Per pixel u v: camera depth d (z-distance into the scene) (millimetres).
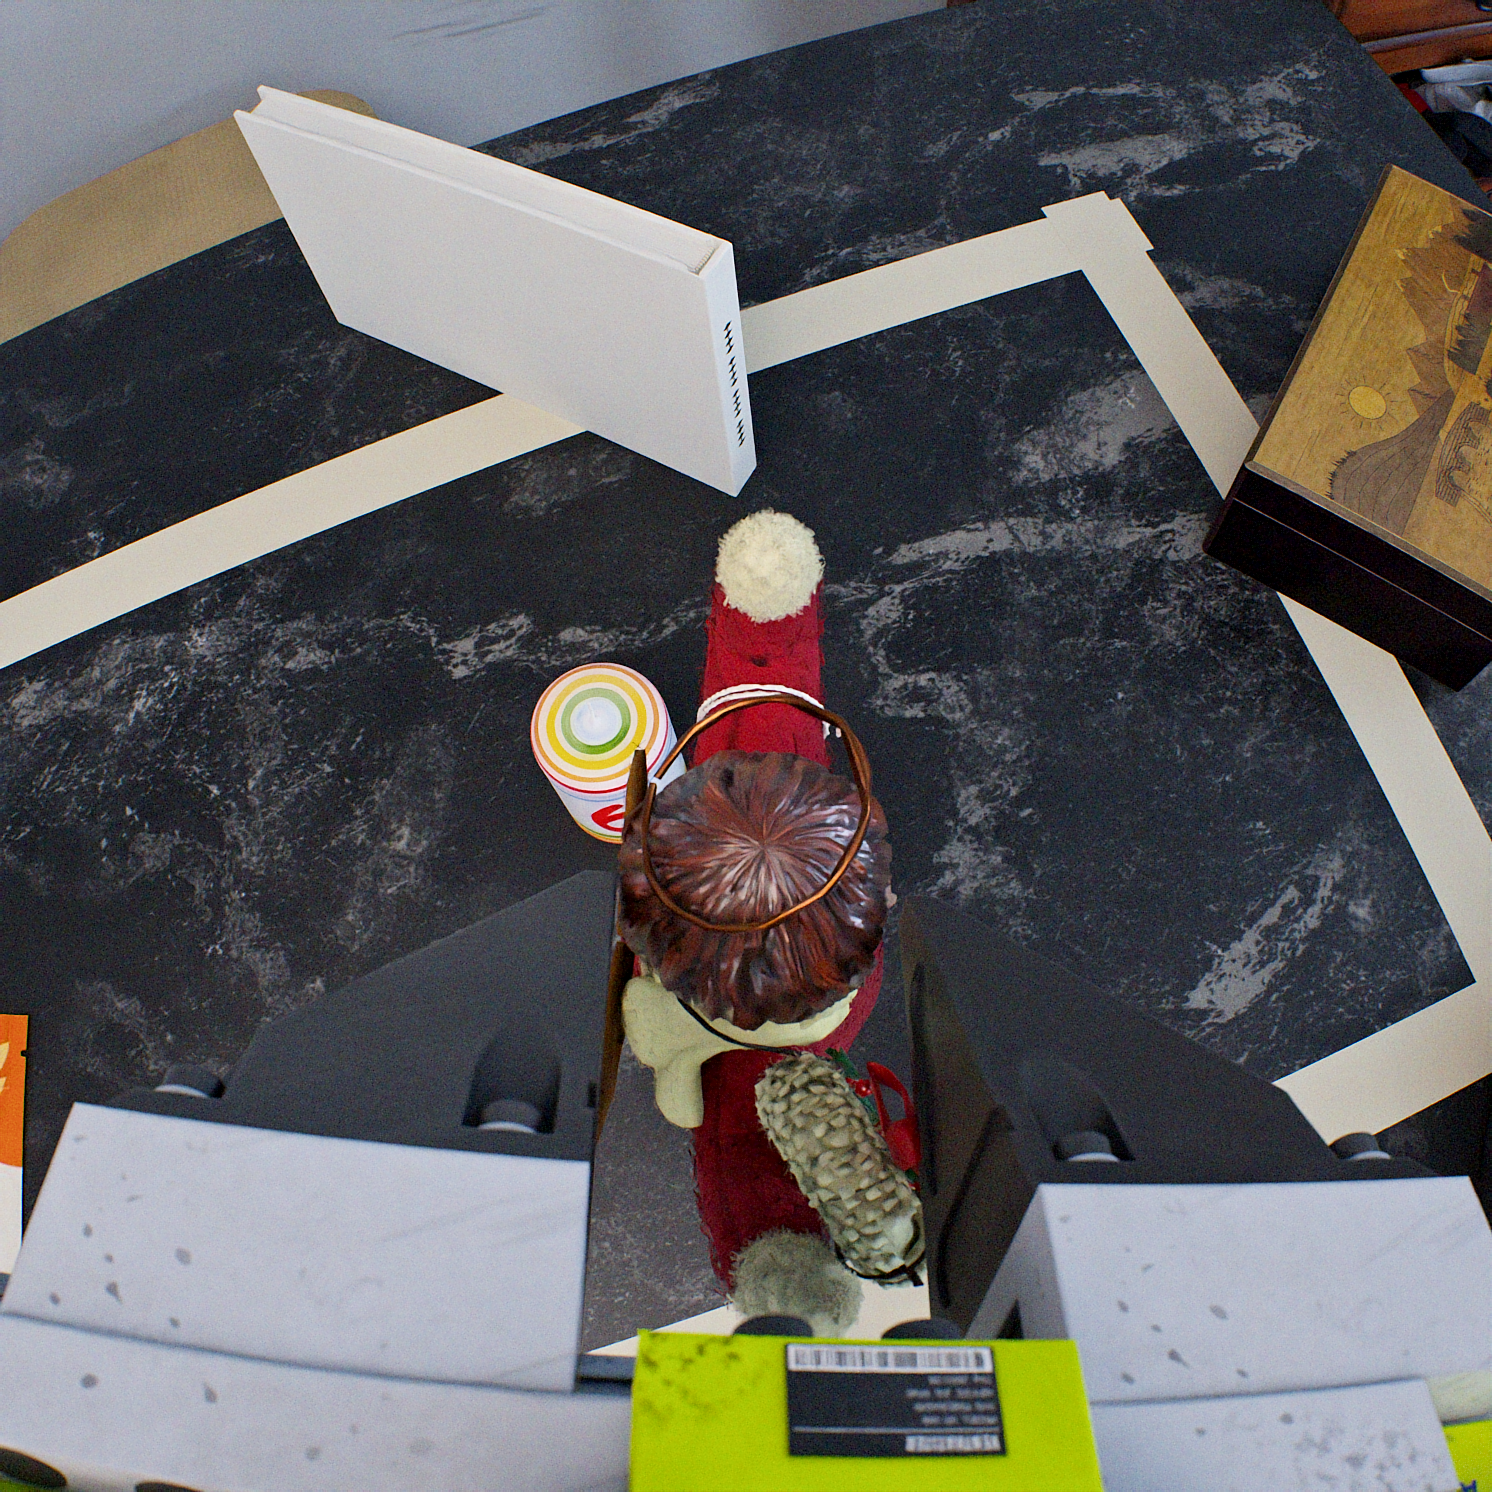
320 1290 87
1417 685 526
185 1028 503
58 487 595
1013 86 649
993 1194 118
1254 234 609
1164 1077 126
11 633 569
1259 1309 95
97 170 1068
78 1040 503
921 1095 149
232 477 589
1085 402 579
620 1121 485
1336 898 499
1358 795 512
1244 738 523
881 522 563
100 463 598
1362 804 511
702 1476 70
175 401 607
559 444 584
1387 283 511
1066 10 669
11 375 622
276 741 543
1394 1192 106
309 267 630
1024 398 581
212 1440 75
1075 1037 133
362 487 582
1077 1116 122
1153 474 565
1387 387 493
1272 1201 104
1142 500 561
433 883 519
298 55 1058
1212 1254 99
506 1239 93
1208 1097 122
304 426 596
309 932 515
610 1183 477
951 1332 83
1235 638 537
